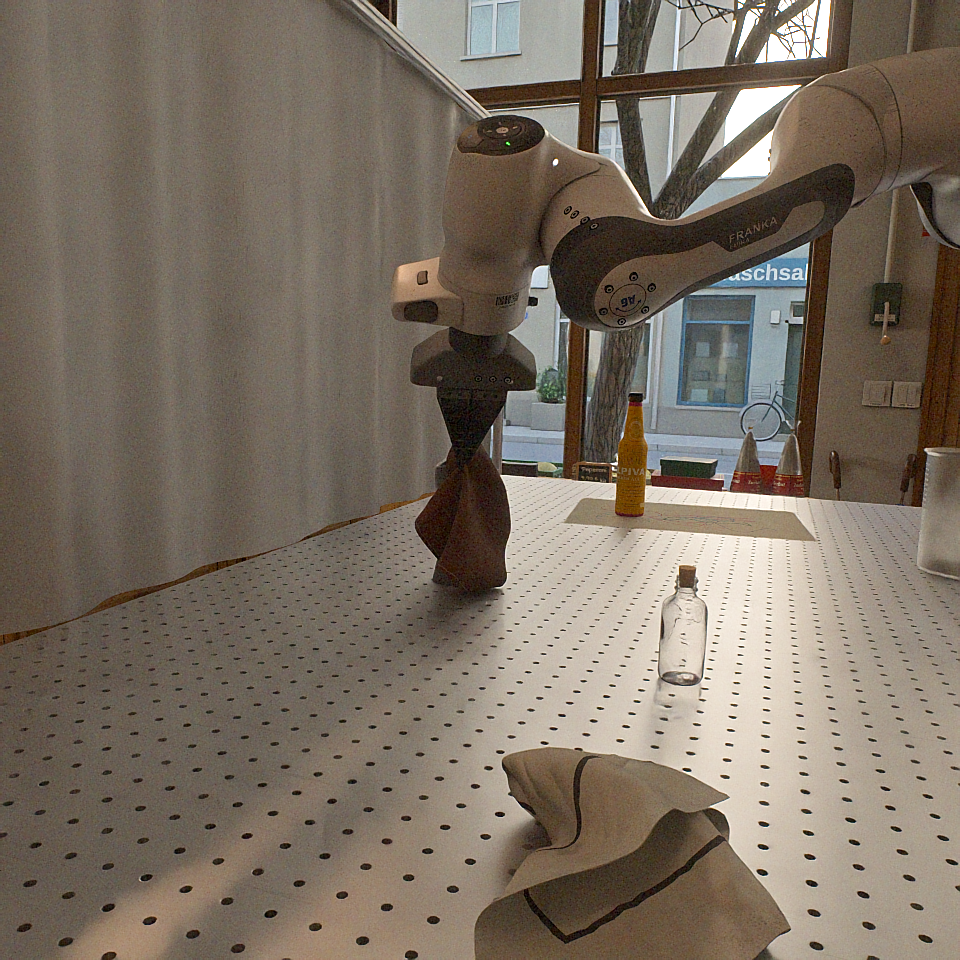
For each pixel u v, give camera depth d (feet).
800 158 2.147
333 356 4.277
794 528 4.696
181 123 3.077
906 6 8.567
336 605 2.930
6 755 1.764
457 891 1.355
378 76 4.427
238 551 3.578
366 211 4.412
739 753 1.881
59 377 2.574
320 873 1.391
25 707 2.006
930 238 8.757
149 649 2.430
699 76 9.563
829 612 3.037
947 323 8.779
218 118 3.258
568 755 1.486
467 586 3.062
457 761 1.808
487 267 2.319
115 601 3.651
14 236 2.406
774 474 8.373
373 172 4.437
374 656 2.431
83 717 1.961
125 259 2.871
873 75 2.207
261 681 2.215
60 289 2.558
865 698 2.229
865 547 4.233
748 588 3.343
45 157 2.472
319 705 2.072
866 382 9.116
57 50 2.499
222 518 3.496
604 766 1.434
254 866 1.405
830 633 2.788
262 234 3.528
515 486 6.023
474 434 2.984
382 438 4.945
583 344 10.412
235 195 3.365
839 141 2.154
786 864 1.459
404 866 1.418
